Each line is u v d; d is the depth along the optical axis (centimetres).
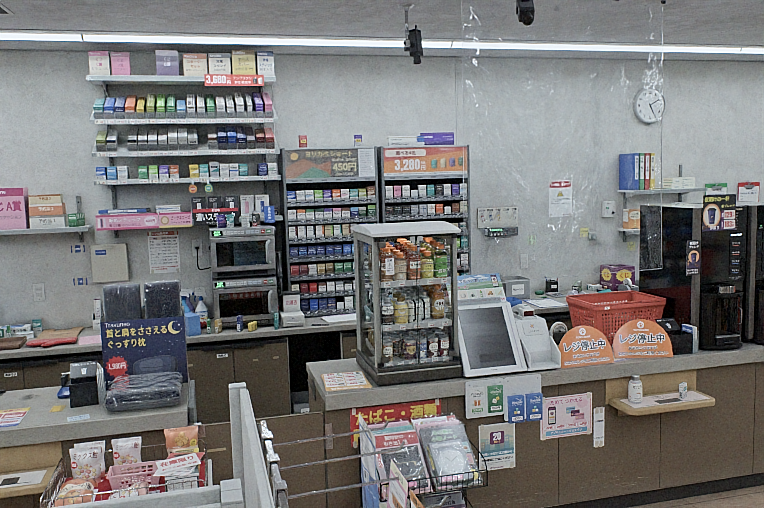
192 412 308.9
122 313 332.0
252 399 465.3
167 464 264.3
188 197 500.2
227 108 468.0
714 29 464.4
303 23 410.2
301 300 500.6
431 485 299.6
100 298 491.9
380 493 286.4
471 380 330.6
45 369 430.8
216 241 458.4
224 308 465.2
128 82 471.1
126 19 387.2
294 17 394.4
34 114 469.8
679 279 380.7
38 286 480.3
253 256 466.6
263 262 468.7
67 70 472.2
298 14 387.5
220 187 505.1
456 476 296.9
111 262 482.4
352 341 478.8
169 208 471.0
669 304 390.1
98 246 479.2
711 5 395.3
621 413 351.8
